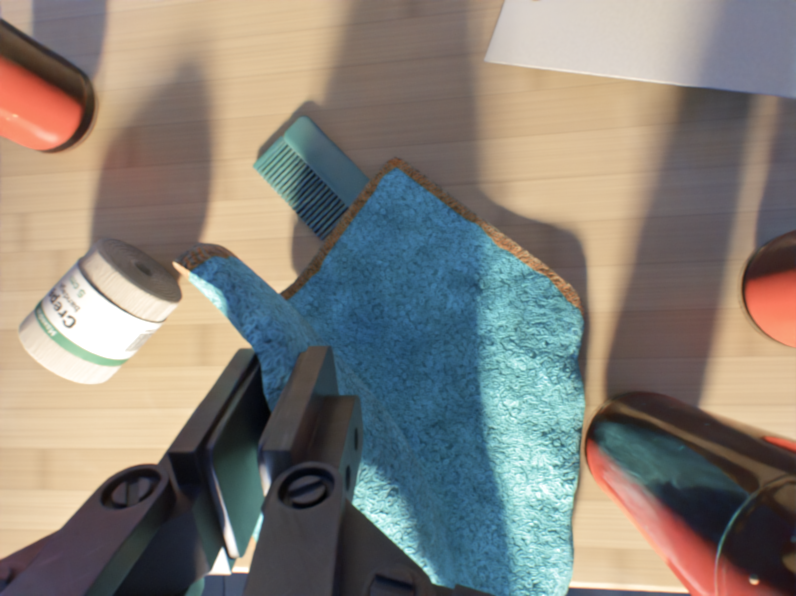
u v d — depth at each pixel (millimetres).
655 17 196
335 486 84
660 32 194
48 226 249
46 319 201
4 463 247
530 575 194
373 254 216
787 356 199
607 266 210
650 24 196
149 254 241
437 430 209
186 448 91
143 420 238
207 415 100
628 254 209
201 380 234
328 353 121
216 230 236
